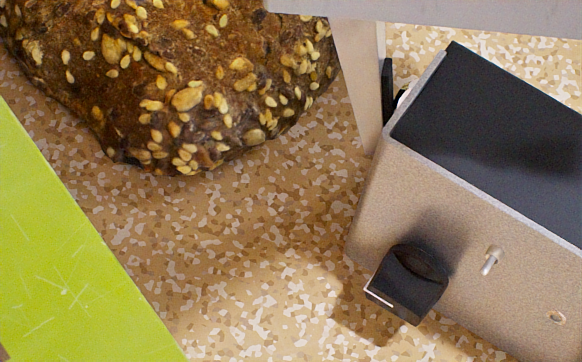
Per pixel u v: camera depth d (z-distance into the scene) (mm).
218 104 454
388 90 427
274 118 464
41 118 473
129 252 454
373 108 432
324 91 481
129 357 378
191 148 456
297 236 464
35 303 382
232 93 456
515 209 406
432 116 417
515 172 412
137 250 455
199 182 469
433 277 434
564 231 405
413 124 415
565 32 363
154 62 455
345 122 486
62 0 465
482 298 439
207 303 449
